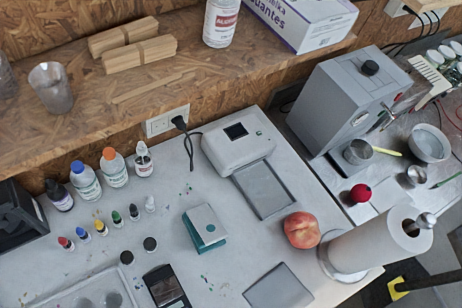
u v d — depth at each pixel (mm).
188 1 491
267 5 444
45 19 405
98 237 732
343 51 888
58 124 383
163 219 753
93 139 388
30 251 715
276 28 451
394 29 908
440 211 818
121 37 427
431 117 979
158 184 794
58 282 686
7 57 426
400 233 495
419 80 841
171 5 483
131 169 813
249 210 766
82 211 760
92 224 746
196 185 794
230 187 793
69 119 386
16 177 678
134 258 712
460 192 852
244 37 459
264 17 463
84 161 758
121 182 750
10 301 666
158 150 839
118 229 741
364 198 789
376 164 888
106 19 452
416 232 505
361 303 1516
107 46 428
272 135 866
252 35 462
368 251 562
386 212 521
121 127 395
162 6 477
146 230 741
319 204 775
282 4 416
